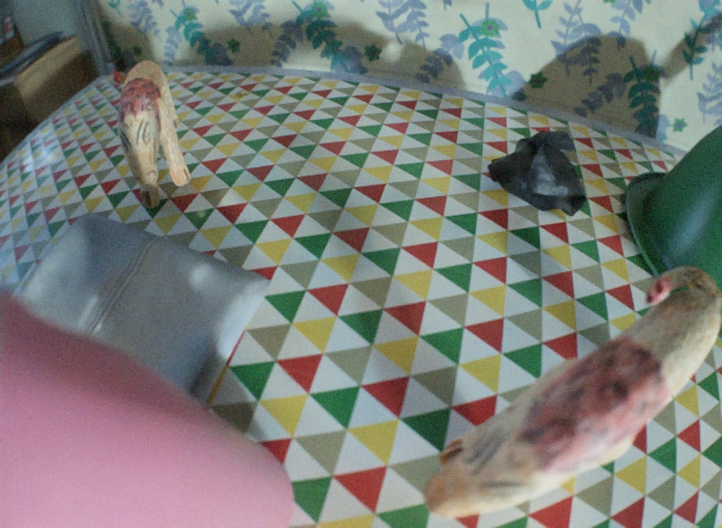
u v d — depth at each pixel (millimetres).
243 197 329
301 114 426
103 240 275
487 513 168
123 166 366
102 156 382
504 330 246
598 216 323
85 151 392
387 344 239
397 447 195
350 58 489
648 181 361
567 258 288
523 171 308
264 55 514
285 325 246
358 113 428
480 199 332
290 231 303
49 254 257
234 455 102
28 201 332
